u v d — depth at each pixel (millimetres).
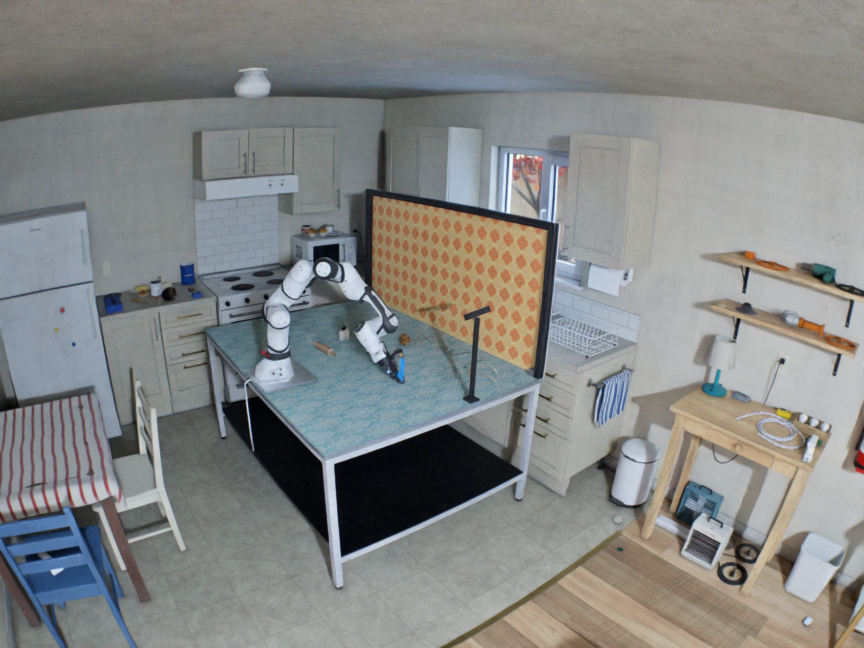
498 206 4006
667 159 2714
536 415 3132
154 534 2352
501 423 3388
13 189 3047
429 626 2160
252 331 3351
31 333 2835
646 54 1575
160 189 3822
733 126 2330
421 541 2740
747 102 2168
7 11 739
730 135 2358
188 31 1377
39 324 2861
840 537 2039
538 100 3378
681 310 2828
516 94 3521
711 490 2663
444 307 3404
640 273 3020
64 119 3153
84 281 3004
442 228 3283
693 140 2550
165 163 3783
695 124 2514
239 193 3820
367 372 2842
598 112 3020
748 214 2377
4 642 1443
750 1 775
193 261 4168
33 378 2903
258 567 2453
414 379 2781
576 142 2831
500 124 3706
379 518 2586
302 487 2795
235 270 4389
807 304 2176
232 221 4273
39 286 2806
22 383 2855
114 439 3425
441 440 3328
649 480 2921
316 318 3626
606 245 2820
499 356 3079
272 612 2170
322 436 2216
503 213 2801
